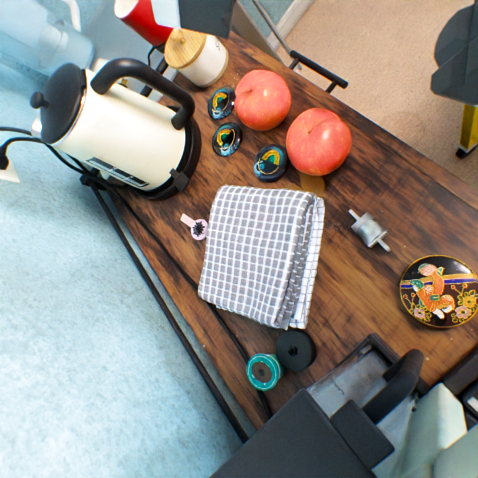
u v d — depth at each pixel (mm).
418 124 1192
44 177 665
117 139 472
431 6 1229
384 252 395
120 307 519
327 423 174
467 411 290
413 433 250
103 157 484
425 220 377
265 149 498
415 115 1202
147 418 396
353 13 1399
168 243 591
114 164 503
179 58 538
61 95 431
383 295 389
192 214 570
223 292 439
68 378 368
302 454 178
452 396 299
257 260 413
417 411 297
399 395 187
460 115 1123
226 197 451
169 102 649
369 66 1325
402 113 1228
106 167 507
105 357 425
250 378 425
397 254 387
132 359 453
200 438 424
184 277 558
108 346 442
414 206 385
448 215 365
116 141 472
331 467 169
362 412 167
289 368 418
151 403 417
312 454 175
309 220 399
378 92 1289
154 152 520
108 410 371
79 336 423
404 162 399
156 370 466
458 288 327
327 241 436
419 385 322
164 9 58
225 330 490
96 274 542
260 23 1455
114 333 468
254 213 422
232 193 450
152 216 624
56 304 438
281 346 428
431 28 1217
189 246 563
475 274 323
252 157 521
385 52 1298
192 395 474
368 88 1314
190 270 554
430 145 1160
